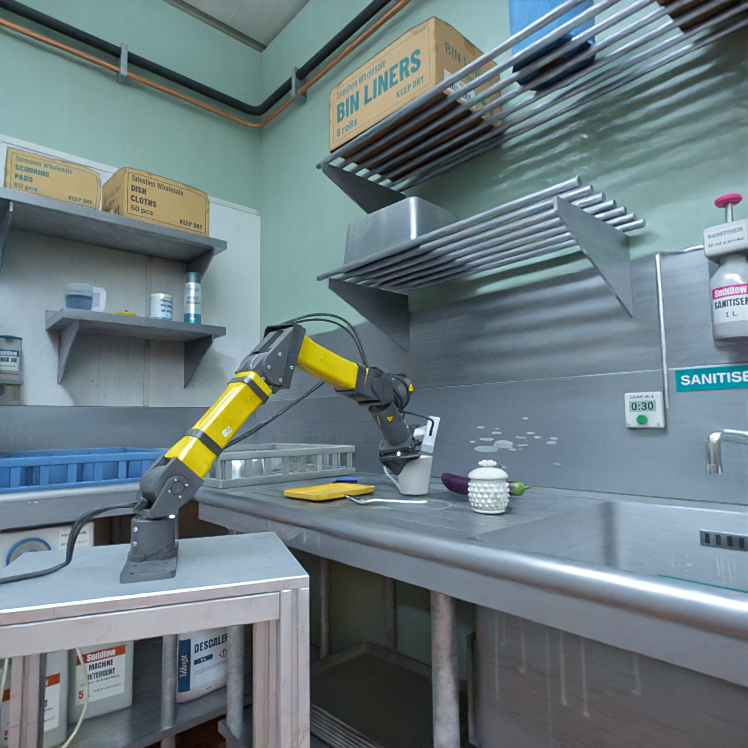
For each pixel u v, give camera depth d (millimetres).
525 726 676
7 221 1671
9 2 1877
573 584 565
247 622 679
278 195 2467
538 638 668
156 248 2103
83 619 617
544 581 592
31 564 788
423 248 1326
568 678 636
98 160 2097
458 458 1542
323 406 2057
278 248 2443
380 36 1960
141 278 2176
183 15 2393
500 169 1521
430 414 1634
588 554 1023
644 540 1052
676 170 1165
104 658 1546
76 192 1796
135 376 2130
